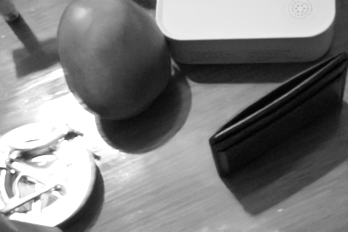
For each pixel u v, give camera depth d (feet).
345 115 1.711
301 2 1.707
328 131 1.702
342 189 1.647
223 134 1.495
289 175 1.675
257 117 1.508
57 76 1.855
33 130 1.733
